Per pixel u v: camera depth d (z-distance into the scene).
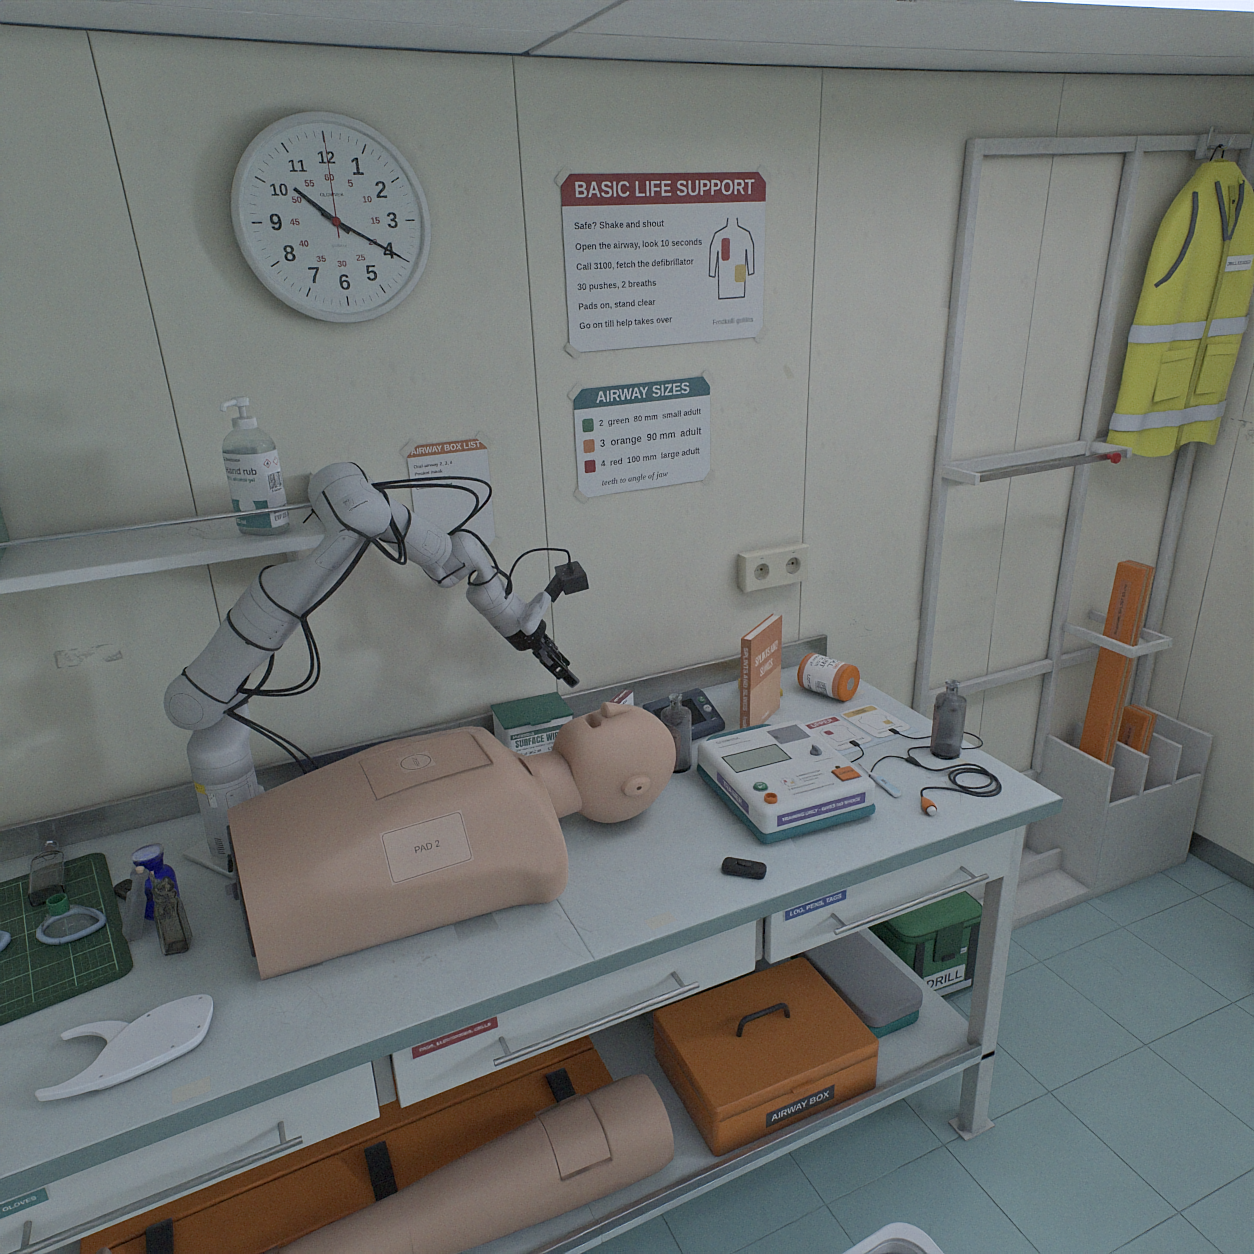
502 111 1.576
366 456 1.662
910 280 2.025
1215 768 2.724
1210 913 2.605
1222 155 2.192
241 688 1.501
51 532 1.499
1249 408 2.452
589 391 1.795
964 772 1.759
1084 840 2.635
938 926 2.244
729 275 1.840
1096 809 2.577
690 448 1.928
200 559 1.385
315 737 1.793
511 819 1.387
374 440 1.659
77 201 1.378
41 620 1.534
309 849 1.306
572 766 1.533
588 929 1.395
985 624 2.475
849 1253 1.505
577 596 1.933
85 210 1.385
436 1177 1.563
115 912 1.473
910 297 2.040
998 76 1.954
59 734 1.601
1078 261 2.204
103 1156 1.108
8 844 1.608
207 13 1.250
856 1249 1.510
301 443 1.610
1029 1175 1.911
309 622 1.716
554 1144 1.591
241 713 1.544
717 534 2.029
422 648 1.826
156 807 1.692
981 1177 1.909
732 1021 1.859
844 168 1.874
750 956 1.511
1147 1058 2.166
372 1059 1.225
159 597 1.596
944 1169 1.926
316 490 1.323
